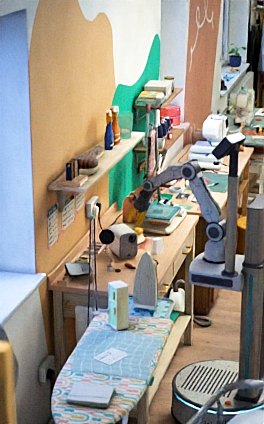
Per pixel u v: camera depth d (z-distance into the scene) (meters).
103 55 5.399
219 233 4.761
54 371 5.001
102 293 4.706
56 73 4.632
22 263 4.588
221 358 5.886
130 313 4.433
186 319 5.916
